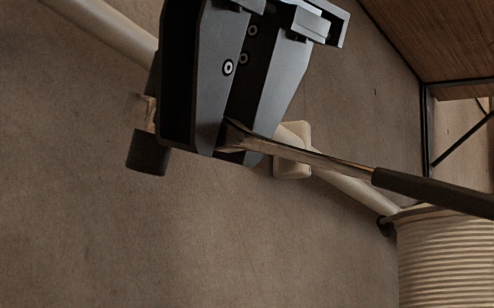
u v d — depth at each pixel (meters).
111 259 0.618
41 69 0.562
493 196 0.422
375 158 1.261
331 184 1.013
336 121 1.114
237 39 0.483
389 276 1.278
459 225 0.596
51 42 0.574
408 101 1.474
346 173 0.456
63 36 0.588
